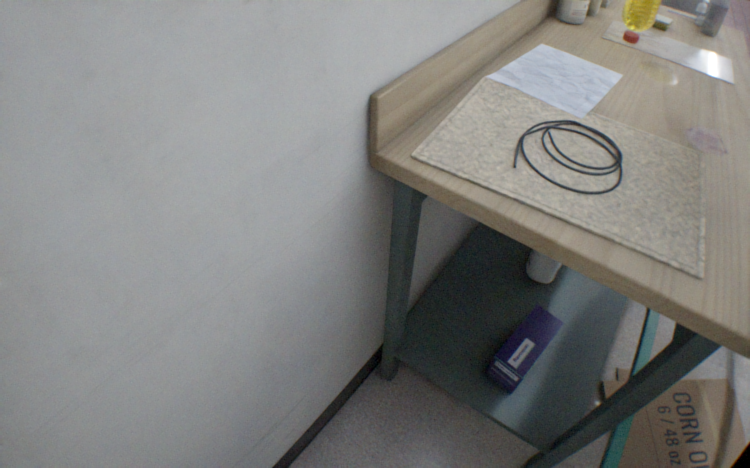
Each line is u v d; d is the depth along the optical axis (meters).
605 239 0.510
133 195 0.355
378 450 1.076
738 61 0.977
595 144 0.661
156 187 0.373
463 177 0.603
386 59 0.596
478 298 1.208
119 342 0.405
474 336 1.114
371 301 0.983
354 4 0.489
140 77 0.316
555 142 0.665
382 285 0.996
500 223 0.559
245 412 0.707
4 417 0.313
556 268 1.183
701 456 0.956
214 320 0.526
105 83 0.294
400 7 0.568
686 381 1.142
